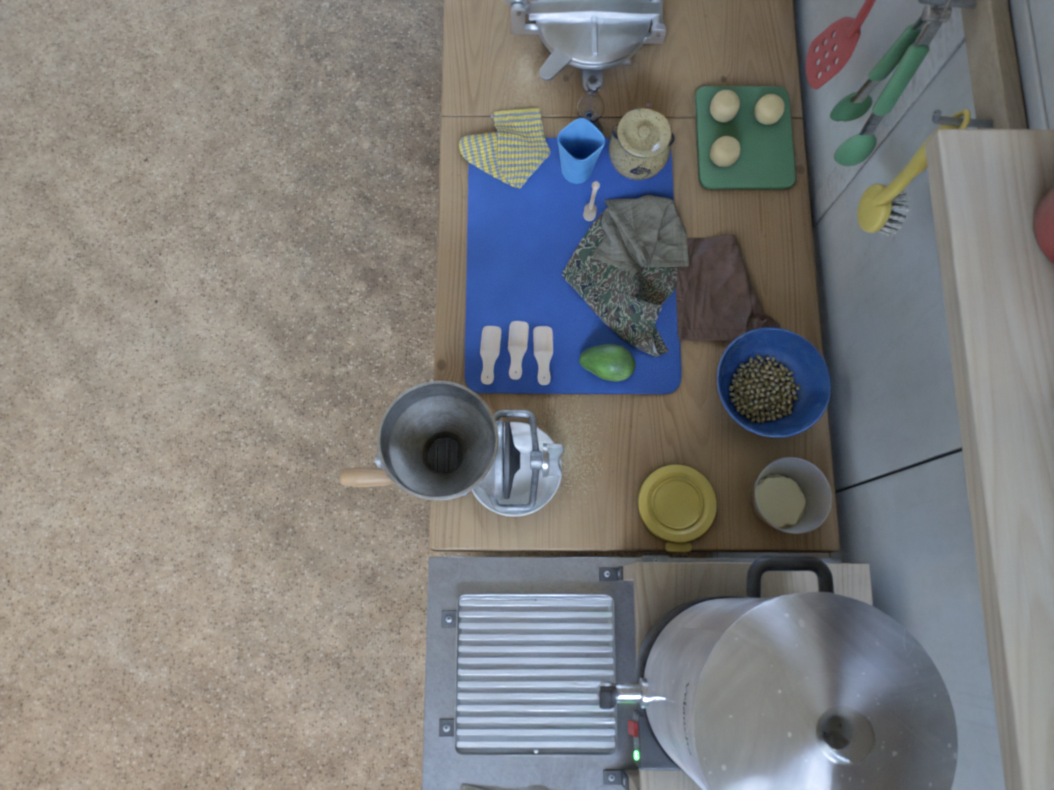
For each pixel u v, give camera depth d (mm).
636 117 1332
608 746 1176
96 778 1994
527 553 2125
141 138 2394
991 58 851
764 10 1486
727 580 1085
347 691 2044
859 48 1240
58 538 2126
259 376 2231
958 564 958
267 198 2353
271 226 2333
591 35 1416
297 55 2462
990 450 548
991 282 575
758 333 1279
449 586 1246
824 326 1372
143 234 2324
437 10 2501
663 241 1373
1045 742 506
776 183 1395
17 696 2037
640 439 1301
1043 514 538
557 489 1282
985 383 558
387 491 2160
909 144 1081
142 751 2009
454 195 1397
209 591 2098
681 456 1295
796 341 1279
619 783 1180
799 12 1502
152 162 2377
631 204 1378
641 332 1329
